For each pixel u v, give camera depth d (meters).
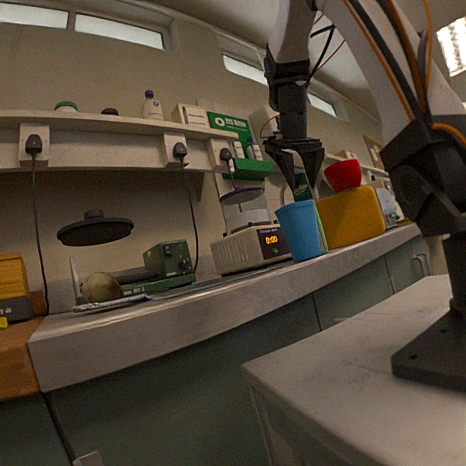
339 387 0.140
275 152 0.505
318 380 0.158
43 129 0.534
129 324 0.186
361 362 0.163
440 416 0.080
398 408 0.099
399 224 1.055
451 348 0.115
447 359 0.107
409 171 0.165
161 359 0.221
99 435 0.166
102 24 1.052
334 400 0.127
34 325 0.274
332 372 0.163
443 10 1.377
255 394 0.201
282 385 0.165
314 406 0.128
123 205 0.833
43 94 0.721
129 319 0.187
